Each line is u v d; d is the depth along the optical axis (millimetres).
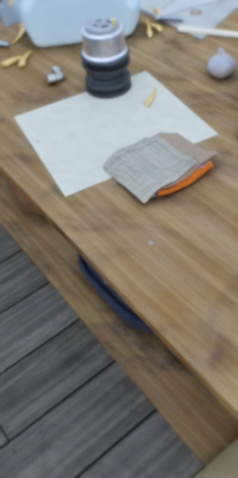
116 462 1149
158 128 762
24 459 1170
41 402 1264
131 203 652
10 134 782
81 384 1290
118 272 573
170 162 677
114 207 649
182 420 992
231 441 956
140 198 643
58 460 1162
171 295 545
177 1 1076
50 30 943
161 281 560
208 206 637
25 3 909
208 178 674
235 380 472
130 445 1173
